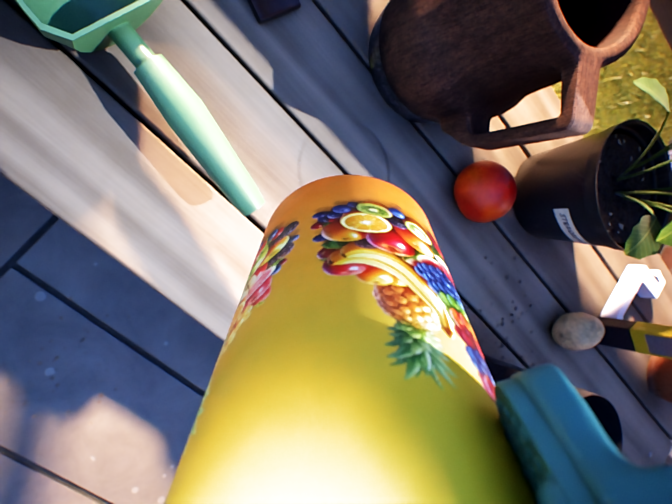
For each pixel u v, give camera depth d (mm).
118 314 1083
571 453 68
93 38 287
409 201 169
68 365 1038
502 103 369
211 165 312
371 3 420
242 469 77
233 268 367
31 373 1005
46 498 1025
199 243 354
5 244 978
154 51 336
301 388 88
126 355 1093
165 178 341
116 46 324
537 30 289
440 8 331
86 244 1048
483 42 318
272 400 87
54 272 1021
